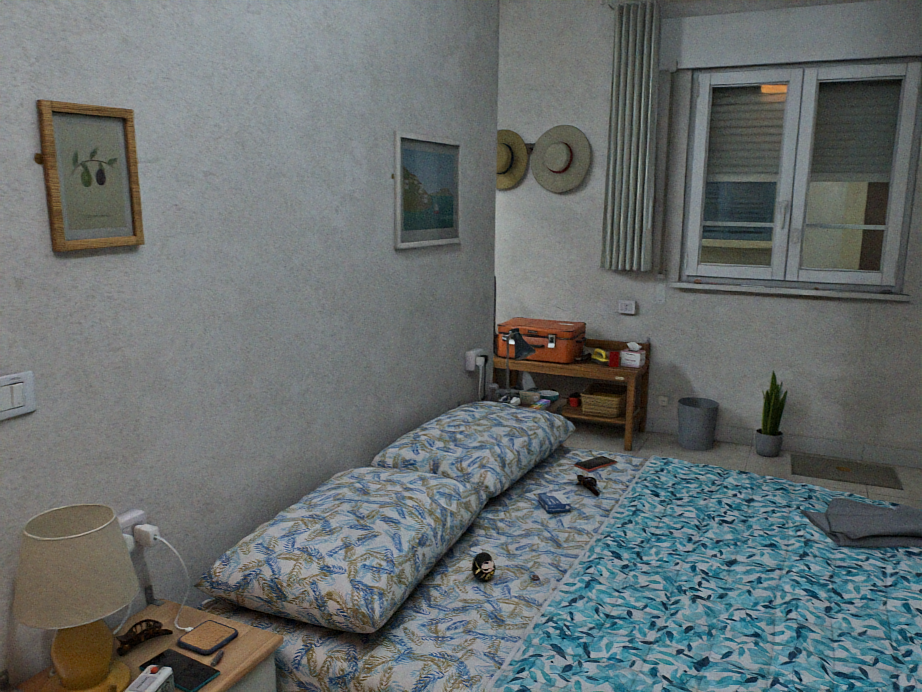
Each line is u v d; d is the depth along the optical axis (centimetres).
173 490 179.6
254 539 181.7
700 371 468.3
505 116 492.7
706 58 433.1
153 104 164.0
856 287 426.6
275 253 205.8
